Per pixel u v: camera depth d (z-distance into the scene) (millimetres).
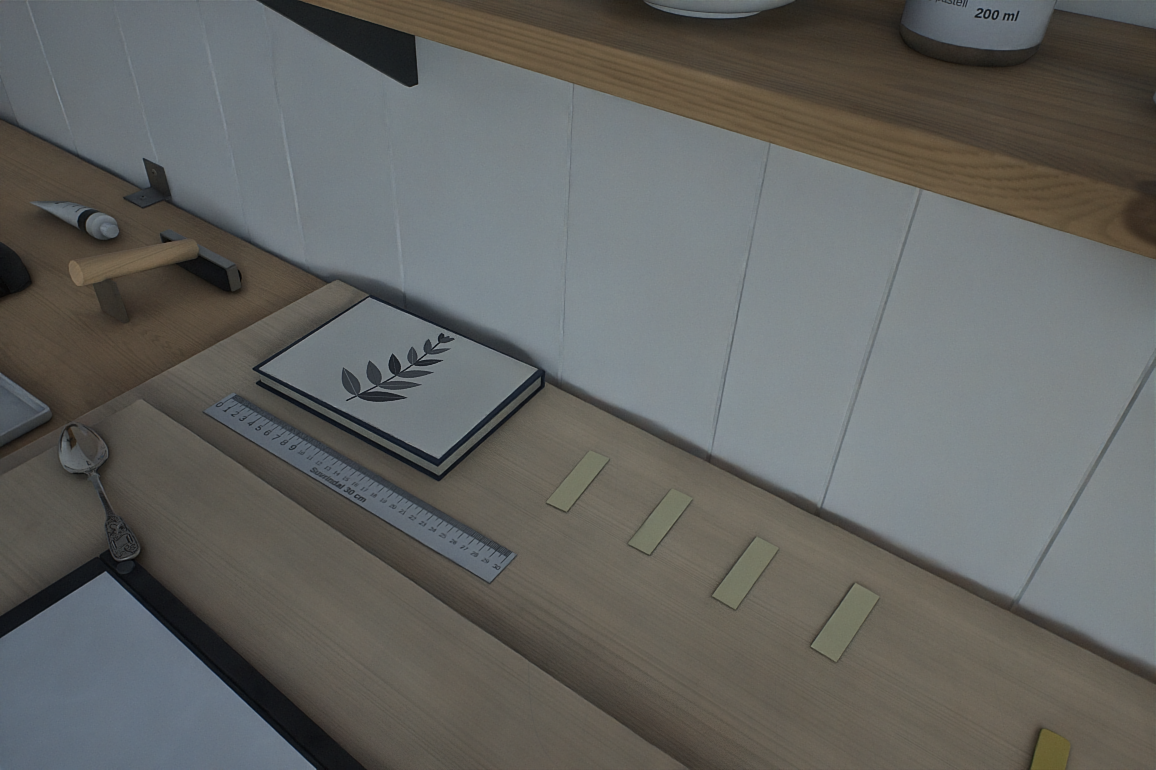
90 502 635
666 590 616
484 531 652
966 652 587
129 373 809
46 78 1121
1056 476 565
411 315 834
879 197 543
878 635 594
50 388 787
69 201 1059
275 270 958
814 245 586
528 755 499
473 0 404
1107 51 385
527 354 822
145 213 1044
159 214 1044
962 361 564
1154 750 537
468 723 513
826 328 613
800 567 638
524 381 763
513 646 575
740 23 394
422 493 679
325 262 948
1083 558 582
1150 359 496
